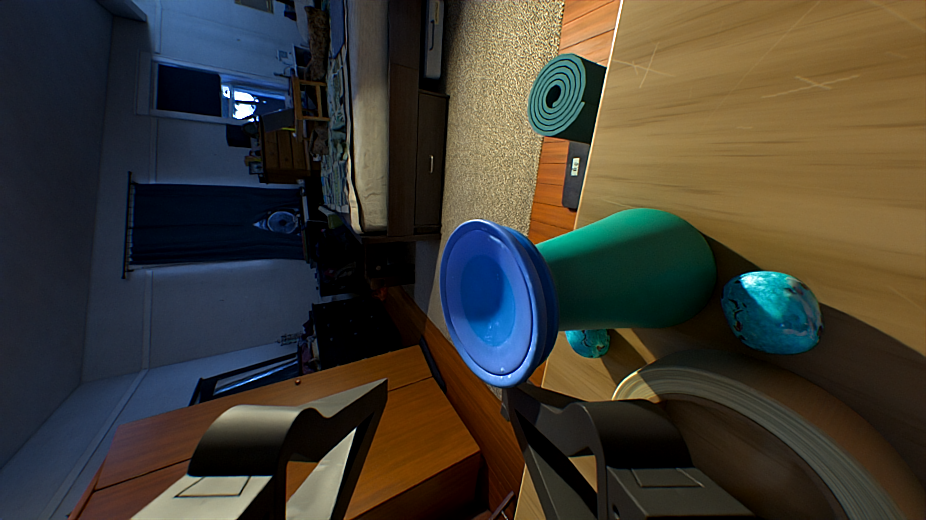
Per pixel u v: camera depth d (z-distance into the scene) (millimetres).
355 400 97
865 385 114
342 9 1491
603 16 899
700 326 160
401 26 1511
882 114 106
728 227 146
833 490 102
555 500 84
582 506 82
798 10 121
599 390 219
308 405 91
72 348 2602
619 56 186
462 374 1924
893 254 106
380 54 1544
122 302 2948
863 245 112
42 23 2605
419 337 2596
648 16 170
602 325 134
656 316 143
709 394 131
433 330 2299
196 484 56
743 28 136
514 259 96
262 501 54
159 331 3007
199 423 1647
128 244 3087
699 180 155
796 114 124
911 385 105
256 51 4510
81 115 2993
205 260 3296
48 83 2609
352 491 94
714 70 146
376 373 2150
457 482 1657
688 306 146
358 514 1330
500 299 113
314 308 3378
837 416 111
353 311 3405
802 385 123
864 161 110
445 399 2028
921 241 101
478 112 1514
